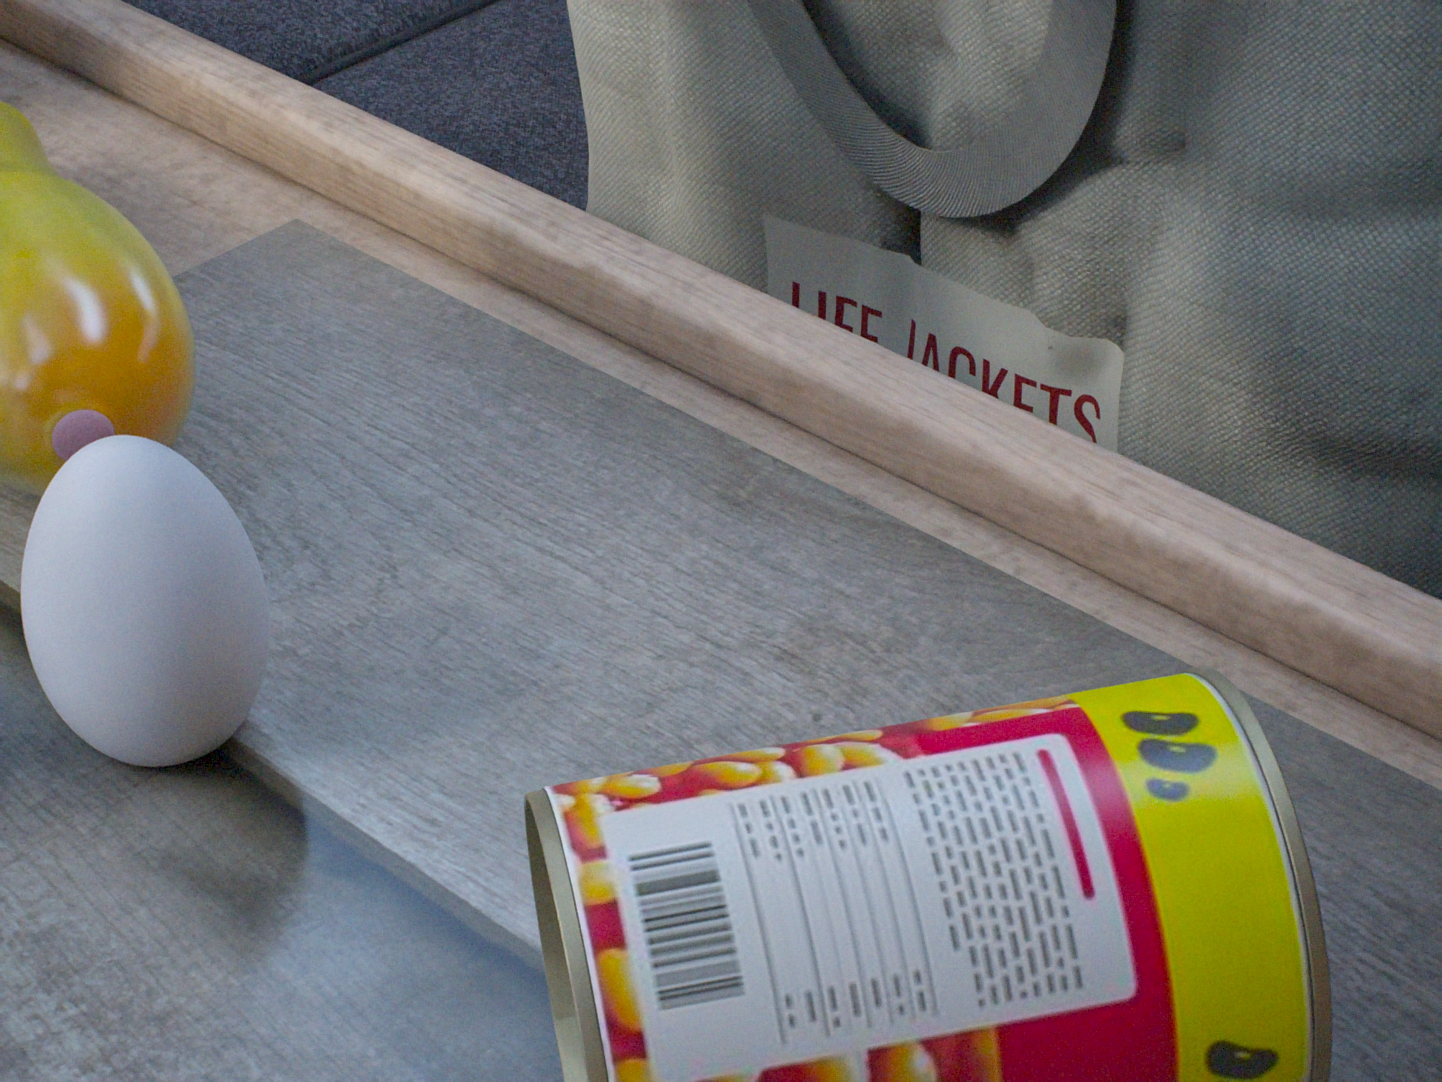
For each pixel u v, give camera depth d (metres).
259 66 0.793
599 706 0.582
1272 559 0.583
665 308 0.684
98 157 0.793
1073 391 1.002
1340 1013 0.501
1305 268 0.902
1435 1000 0.502
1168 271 0.944
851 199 1.036
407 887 0.541
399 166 0.743
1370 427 0.917
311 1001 0.518
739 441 0.657
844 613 0.602
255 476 0.657
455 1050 0.506
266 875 0.546
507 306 0.716
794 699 0.580
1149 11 0.897
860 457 0.655
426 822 0.556
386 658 0.599
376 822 0.557
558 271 0.708
